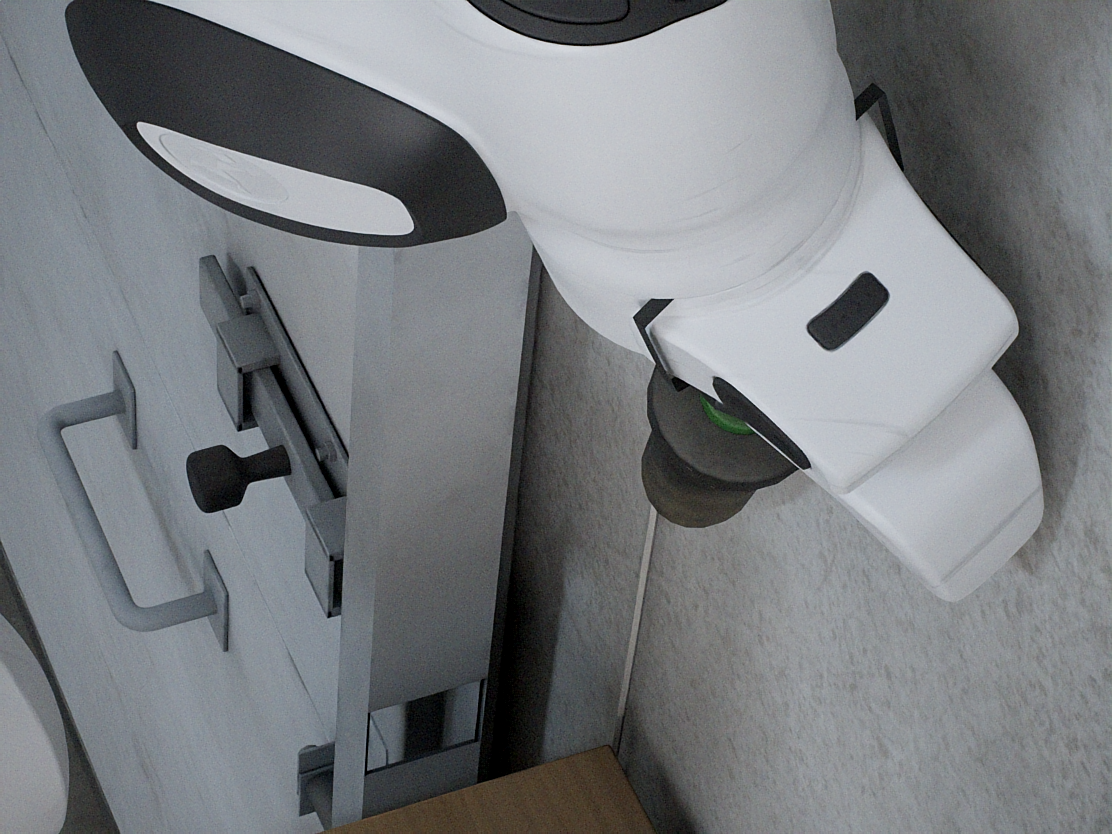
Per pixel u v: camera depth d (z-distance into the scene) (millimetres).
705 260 778
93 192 1744
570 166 723
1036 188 872
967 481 850
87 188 1756
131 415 1788
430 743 1432
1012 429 851
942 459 846
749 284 792
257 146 739
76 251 1828
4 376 2154
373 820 1234
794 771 1148
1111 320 852
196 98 739
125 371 1782
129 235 1687
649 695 1273
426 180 739
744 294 796
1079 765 936
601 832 1238
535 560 1364
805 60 726
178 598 1809
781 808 1169
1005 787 987
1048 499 912
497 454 1222
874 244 804
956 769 1018
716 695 1202
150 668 1939
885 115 815
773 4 700
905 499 845
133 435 1801
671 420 961
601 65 684
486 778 1472
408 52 713
